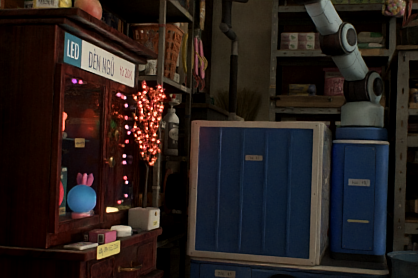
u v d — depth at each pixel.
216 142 2.128
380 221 2.128
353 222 2.143
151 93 1.878
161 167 3.299
